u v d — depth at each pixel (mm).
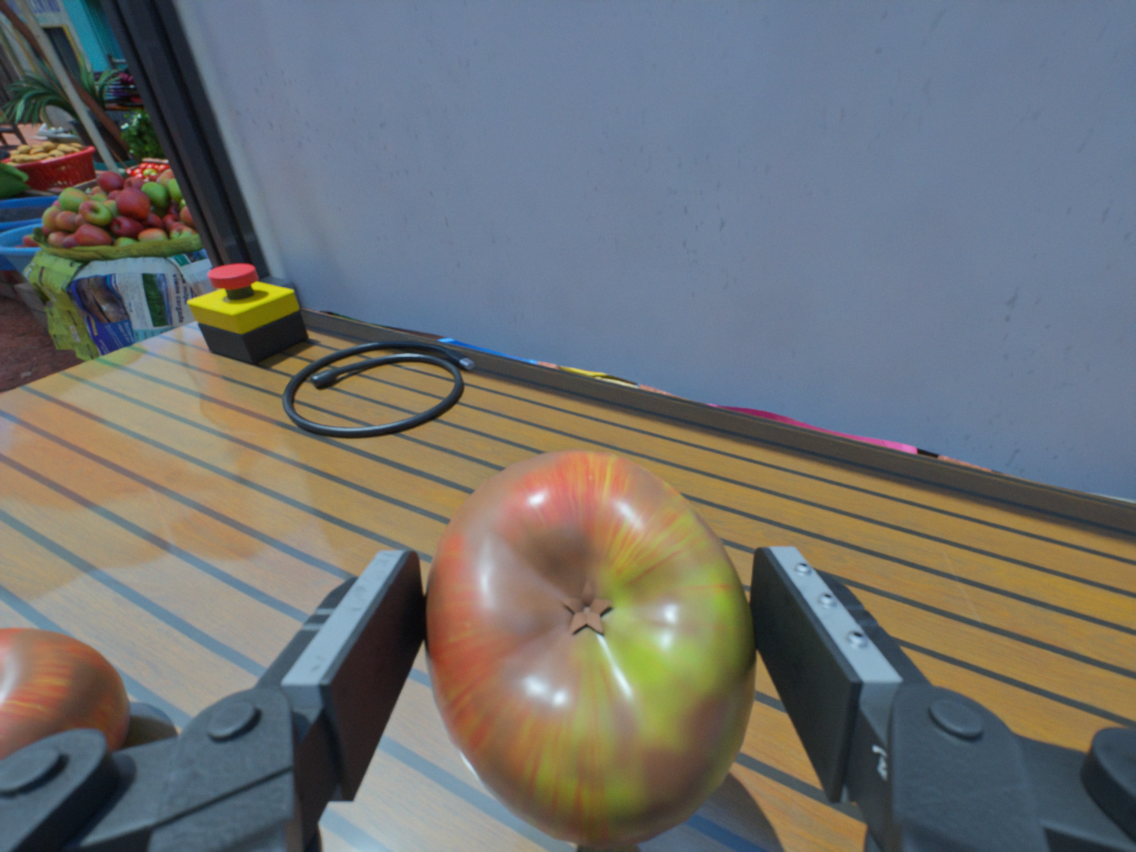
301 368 481
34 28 1919
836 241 336
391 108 422
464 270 476
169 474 354
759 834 189
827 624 75
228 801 51
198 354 503
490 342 511
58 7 7388
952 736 55
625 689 82
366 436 393
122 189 1677
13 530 310
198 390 447
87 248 1438
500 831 189
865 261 332
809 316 369
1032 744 60
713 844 186
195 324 562
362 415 416
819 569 291
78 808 53
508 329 489
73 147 3034
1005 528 318
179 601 270
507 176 405
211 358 496
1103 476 338
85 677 184
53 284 1461
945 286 323
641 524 90
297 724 65
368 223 496
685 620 85
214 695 229
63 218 1485
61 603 268
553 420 413
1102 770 52
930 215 304
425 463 366
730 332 394
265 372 474
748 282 369
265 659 243
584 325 456
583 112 359
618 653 87
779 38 288
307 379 464
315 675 68
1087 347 304
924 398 366
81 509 325
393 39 389
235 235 555
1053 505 336
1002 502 338
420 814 193
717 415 421
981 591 279
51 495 336
